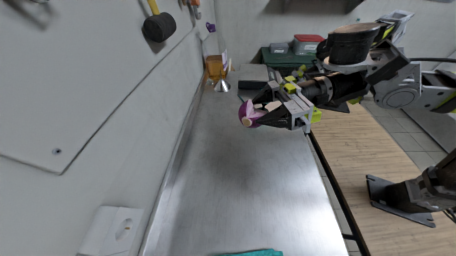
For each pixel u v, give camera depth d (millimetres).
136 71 286
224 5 1200
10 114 109
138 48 288
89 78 188
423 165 1343
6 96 105
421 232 344
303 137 587
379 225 366
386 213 384
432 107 175
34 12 119
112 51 224
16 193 119
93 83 195
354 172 476
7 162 114
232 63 1691
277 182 463
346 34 170
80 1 164
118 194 259
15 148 113
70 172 176
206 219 395
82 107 180
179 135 549
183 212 409
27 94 121
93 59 192
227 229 378
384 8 1130
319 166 1396
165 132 441
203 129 634
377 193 416
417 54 1442
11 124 110
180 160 520
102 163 227
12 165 118
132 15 263
